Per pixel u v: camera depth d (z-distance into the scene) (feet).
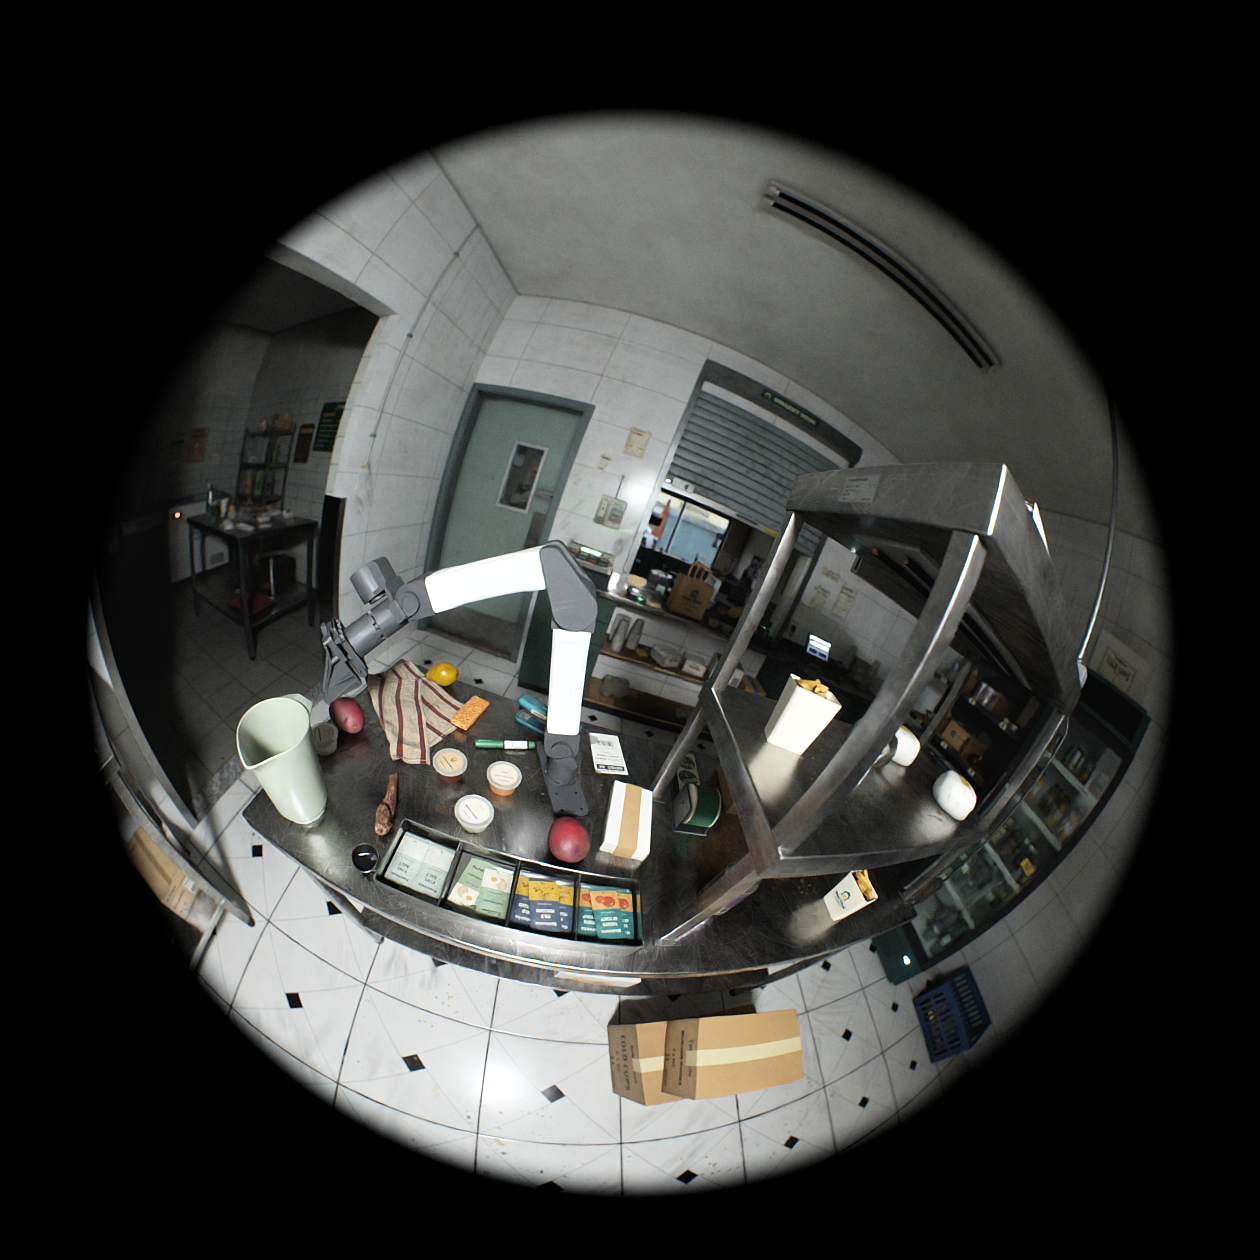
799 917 1.474
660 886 1.548
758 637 7.533
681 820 1.947
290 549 6.727
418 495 5.874
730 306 3.748
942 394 2.855
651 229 2.069
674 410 6.125
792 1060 0.984
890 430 5.228
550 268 3.396
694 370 5.663
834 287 2.114
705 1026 1.402
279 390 4.063
